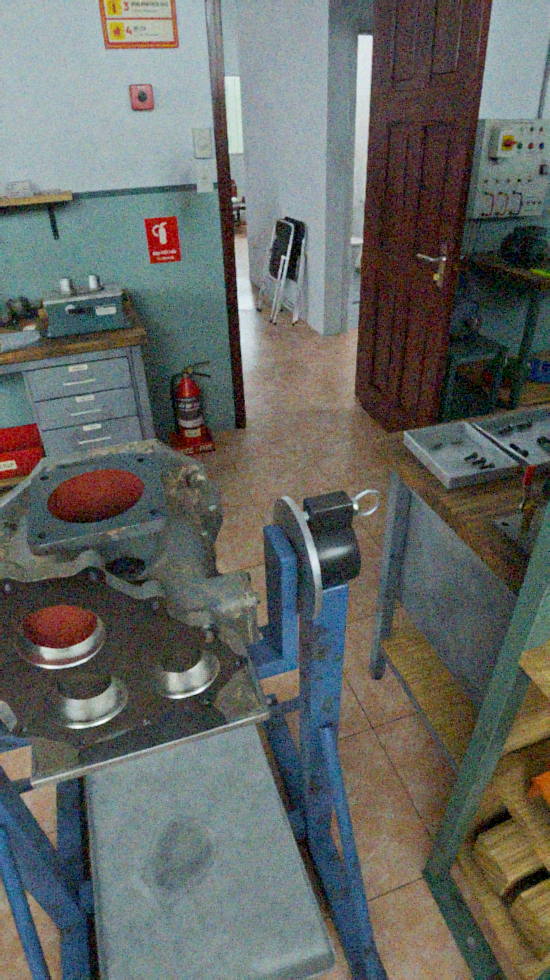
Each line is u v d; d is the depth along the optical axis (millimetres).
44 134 2127
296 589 756
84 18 1965
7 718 572
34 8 1901
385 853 1288
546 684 705
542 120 2614
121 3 1973
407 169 2339
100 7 1959
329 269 4188
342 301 4349
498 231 3013
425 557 1309
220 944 1037
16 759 1510
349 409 3323
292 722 1594
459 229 2099
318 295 4393
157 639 573
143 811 1261
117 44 2040
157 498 621
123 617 541
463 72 1858
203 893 1115
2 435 2525
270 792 1294
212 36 2113
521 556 914
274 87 4340
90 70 2061
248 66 4802
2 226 2252
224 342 2855
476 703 1212
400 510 1328
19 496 730
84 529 577
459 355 2636
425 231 2310
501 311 3312
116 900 1105
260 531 2354
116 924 1068
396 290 2669
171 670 646
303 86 3832
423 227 2318
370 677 1718
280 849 1185
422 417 2636
